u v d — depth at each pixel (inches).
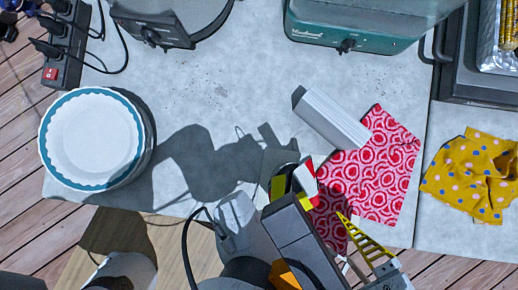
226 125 20.87
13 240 48.68
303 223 6.17
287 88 21.06
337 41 19.67
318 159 20.82
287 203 6.23
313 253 6.25
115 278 20.67
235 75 21.04
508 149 20.57
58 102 18.59
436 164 20.93
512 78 18.94
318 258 6.26
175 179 20.64
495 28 16.64
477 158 20.26
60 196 20.46
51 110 18.57
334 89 21.11
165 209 20.54
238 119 20.90
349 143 16.87
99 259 24.92
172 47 21.05
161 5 15.05
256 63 21.10
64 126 19.03
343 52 21.24
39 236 48.80
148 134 19.25
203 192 20.64
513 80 18.93
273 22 21.25
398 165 20.30
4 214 48.84
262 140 20.86
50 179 20.50
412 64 21.29
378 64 21.24
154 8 15.21
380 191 20.56
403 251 49.71
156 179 20.62
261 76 21.06
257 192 20.70
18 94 49.75
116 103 18.78
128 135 19.12
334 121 16.04
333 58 21.21
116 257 23.88
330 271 6.27
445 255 49.79
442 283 49.54
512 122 21.22
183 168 20.69
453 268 49.70
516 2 17.22
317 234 6.64
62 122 18.91
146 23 16.39
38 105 49.75
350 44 18.79
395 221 20.60
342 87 21.13
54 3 18.13
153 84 20.91
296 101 21.03
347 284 6.88
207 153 20.76
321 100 16.07
